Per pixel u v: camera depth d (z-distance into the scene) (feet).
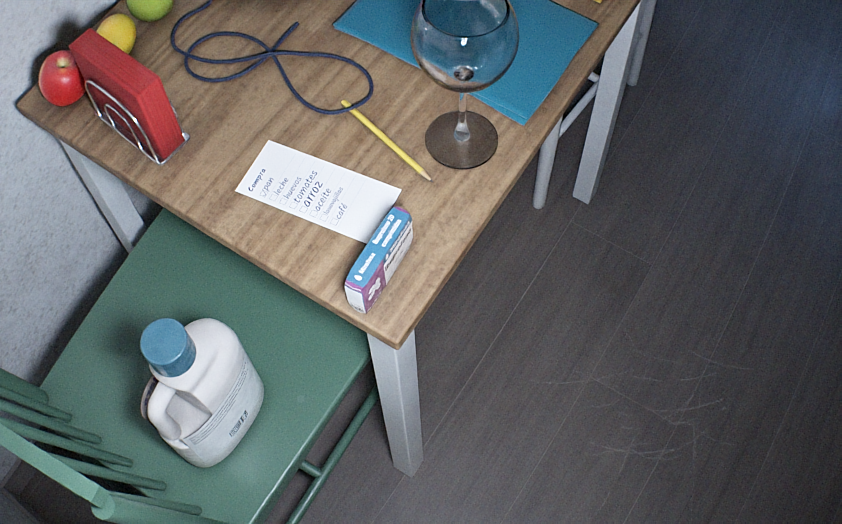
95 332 3.970
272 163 3.274
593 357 5.471
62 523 4.929
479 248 5.873
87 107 3.447
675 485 5.035
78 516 4.957
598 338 5.535
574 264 5.802
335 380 3.848
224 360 3.227
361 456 5.177
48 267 4.414
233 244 3.110
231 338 3.287
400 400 3.784
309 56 3.542
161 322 2.990
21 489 5.005
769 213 5.983
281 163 3.273
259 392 3.699
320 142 3.319
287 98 3.432
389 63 3.512
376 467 5.142
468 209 3.161
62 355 3.910
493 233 5.929
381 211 3.160
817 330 5.516
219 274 4.118
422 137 3.323
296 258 3.072
